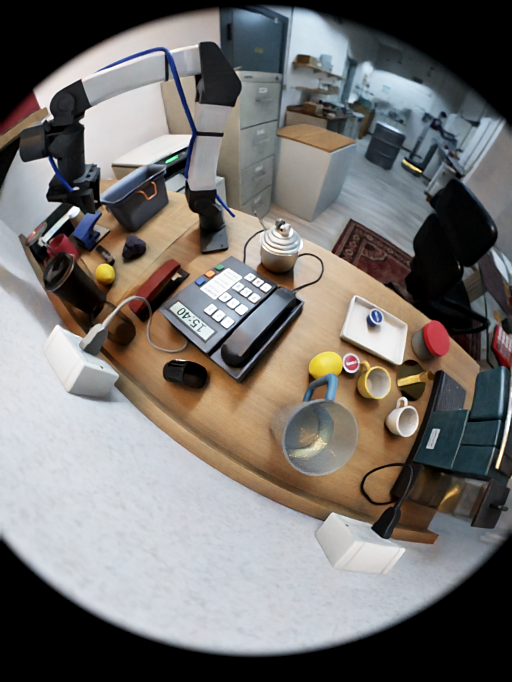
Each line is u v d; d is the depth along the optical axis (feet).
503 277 2.646
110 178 2.743
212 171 1.113
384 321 1.408
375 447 1.091
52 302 1.239
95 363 0.715
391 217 6.442
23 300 0.740
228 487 0.783
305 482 1.021
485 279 2.375
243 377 1.181
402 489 0.861
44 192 1.749
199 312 1.198
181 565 0.221
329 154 3.560
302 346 1.337
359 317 1.412
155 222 1.756
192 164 1.035
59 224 1.860
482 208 1.232
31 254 1.490
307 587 0.246
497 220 3.466
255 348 1.166
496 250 4.294
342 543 0.435
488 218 1.174
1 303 0.476
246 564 0.304
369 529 0.527
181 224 1.732
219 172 3.709
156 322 1.371
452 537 0.712
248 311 1.256
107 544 0.172
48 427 0.331
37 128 0.279
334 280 1.534
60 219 1.909
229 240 1.651
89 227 1.487
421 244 2.836
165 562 0.209
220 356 1.138
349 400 1.213
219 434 1.128
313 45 2.463
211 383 1.238
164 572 0.180
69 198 0.803
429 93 5.228
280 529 0.573
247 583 0.230
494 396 0.587
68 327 1.163
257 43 1.822
